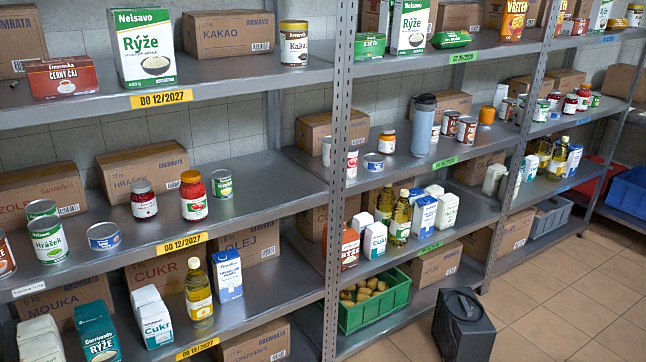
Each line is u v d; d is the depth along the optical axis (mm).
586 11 2485
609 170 3393
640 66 2558
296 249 1955
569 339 2247
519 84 2486
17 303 1352
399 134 2049
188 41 1415
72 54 1333
